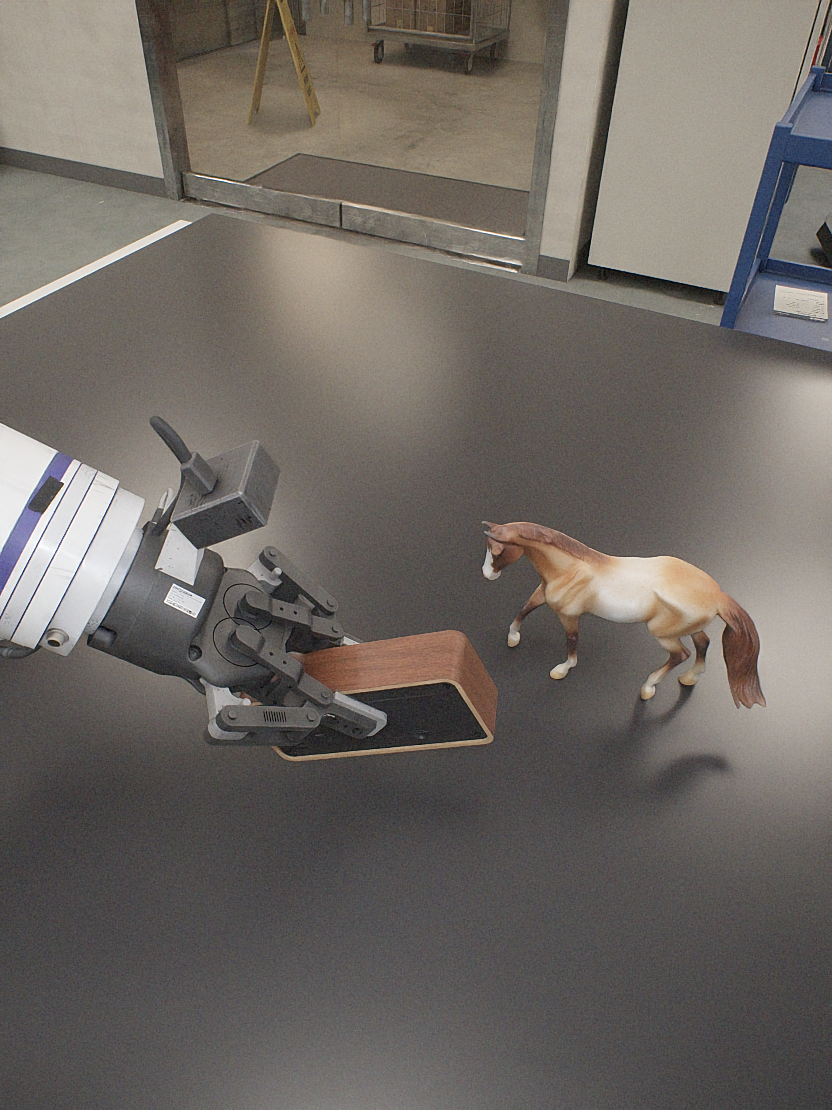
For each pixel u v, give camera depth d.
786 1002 0.502
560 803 0.602
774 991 0.507
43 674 0.682
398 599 0.756
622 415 0.998
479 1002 0.499
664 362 1.099
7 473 0.396
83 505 0.410
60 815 0.587
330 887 0.551
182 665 0.444
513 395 1.028
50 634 0.413
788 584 0.781
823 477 0.911
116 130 3.472
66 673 0.684
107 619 0.424
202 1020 0.488
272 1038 0.482
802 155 1.273
